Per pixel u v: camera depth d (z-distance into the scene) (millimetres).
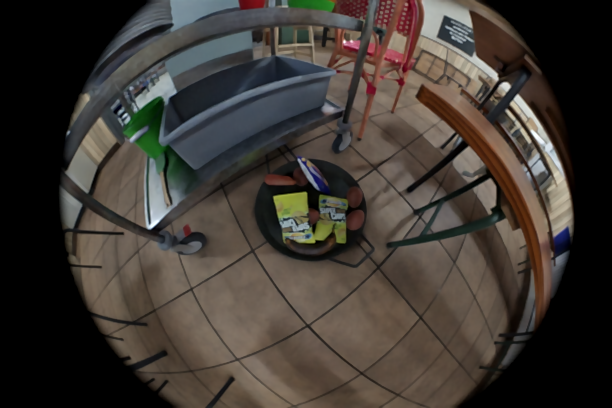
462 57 1285
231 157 344
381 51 390
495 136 133
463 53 1188
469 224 193
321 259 427
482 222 161
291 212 419
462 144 308
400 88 741
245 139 378
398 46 2349
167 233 267
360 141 730
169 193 278
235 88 489
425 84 144
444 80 2036
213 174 307
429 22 1190
